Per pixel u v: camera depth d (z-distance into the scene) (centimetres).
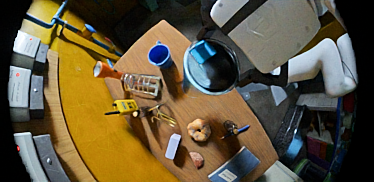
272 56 7.2
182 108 40.2
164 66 37.7
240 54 114.8
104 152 21.8
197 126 36.4
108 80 45.9
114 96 44.7
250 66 112.3
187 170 38.2
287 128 84.0
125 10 130.3
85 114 24.0
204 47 14.0
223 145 37.1
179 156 39.1
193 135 36.5
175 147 34.4
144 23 135.5
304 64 15.4
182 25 126.8
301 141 61.5
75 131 16.7
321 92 46.6
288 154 64.5
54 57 15.3
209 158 37.4
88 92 30.9
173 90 41.0
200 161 36.6
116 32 143.1
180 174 38.4
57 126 10.6
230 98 38.0
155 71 42.5
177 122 40.1
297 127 66.3
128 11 136.9
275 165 62.9
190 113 39.7
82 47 39.3
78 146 14.8
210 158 37.4
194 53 13.7
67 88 20.5
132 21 139.7
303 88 92.9
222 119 38.0
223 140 37.3
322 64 7.8
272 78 10.0
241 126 36.7
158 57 41.1
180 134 39.7
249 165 32.9
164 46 34.4
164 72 41.9
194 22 124.9
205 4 10.4
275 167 60.6
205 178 36.8
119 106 31.5
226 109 38.0
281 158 66.6
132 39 135.9
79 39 38.3
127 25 140.5
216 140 37.7
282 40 5.4
